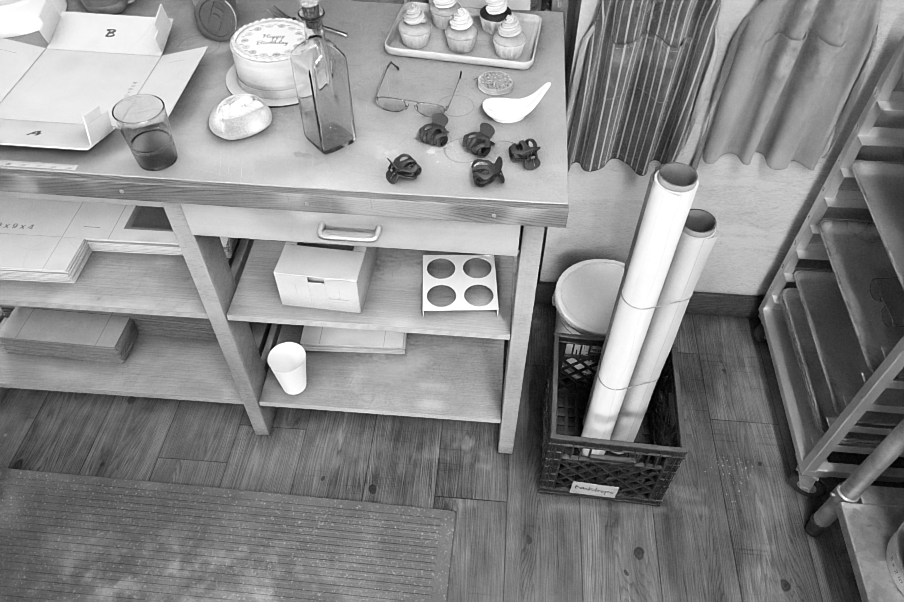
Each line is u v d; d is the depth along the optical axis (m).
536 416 1.943
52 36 1.443
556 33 1.504
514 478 1.825
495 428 1.918
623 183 1.837
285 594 1.631
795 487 1.802
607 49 1.540
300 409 1.949
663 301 1.397
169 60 1.399
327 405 1.772
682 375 2.036
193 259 1.383
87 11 1.516
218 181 1.188
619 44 1.492
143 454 1.858
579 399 1.975
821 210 1.733
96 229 1.619
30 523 1.733
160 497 1.778
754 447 1.891
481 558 1.692
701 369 2.050
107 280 1.577
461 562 1.685
